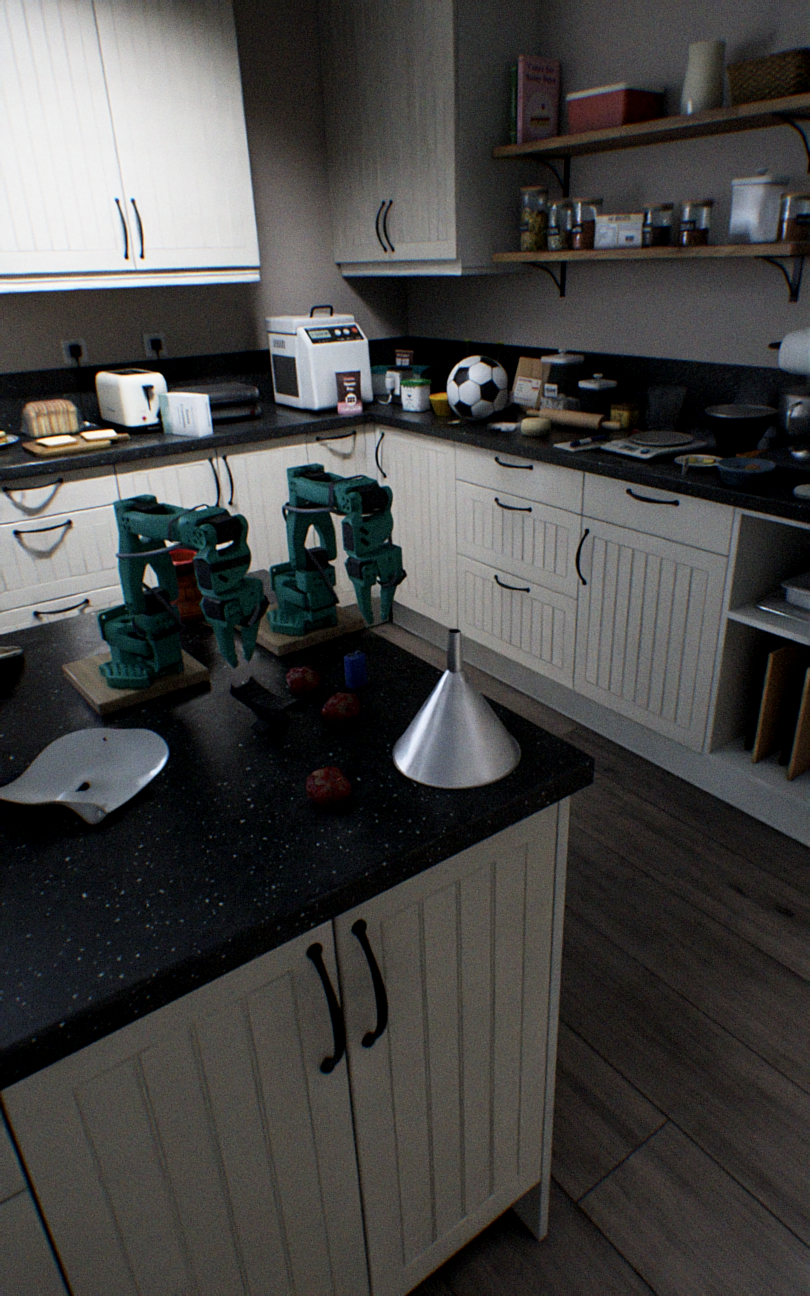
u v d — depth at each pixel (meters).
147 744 0.948
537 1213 1.309
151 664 1.107
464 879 0.910
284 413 3.186
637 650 2.399
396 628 3.562
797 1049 1.637
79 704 1.102
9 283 2.535
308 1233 0.950
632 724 2.599
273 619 1.257
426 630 3.423
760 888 2.052
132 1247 0.788
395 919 0.862
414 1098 0.990
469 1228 1.177
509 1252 1.319
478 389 2.756
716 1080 1.581
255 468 2.952
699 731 2.293
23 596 2.621
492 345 3.383
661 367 2.757
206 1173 0.816
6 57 2.338
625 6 2.526
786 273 2.294
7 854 0.823
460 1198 1.134
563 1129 1.502
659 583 2.265
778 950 1.869
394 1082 0.955
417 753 0.924
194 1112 0.779
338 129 3.231
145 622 1.048
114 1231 0.768
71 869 0.800
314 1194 0.933
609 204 2.765
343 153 3.247
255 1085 0.820
